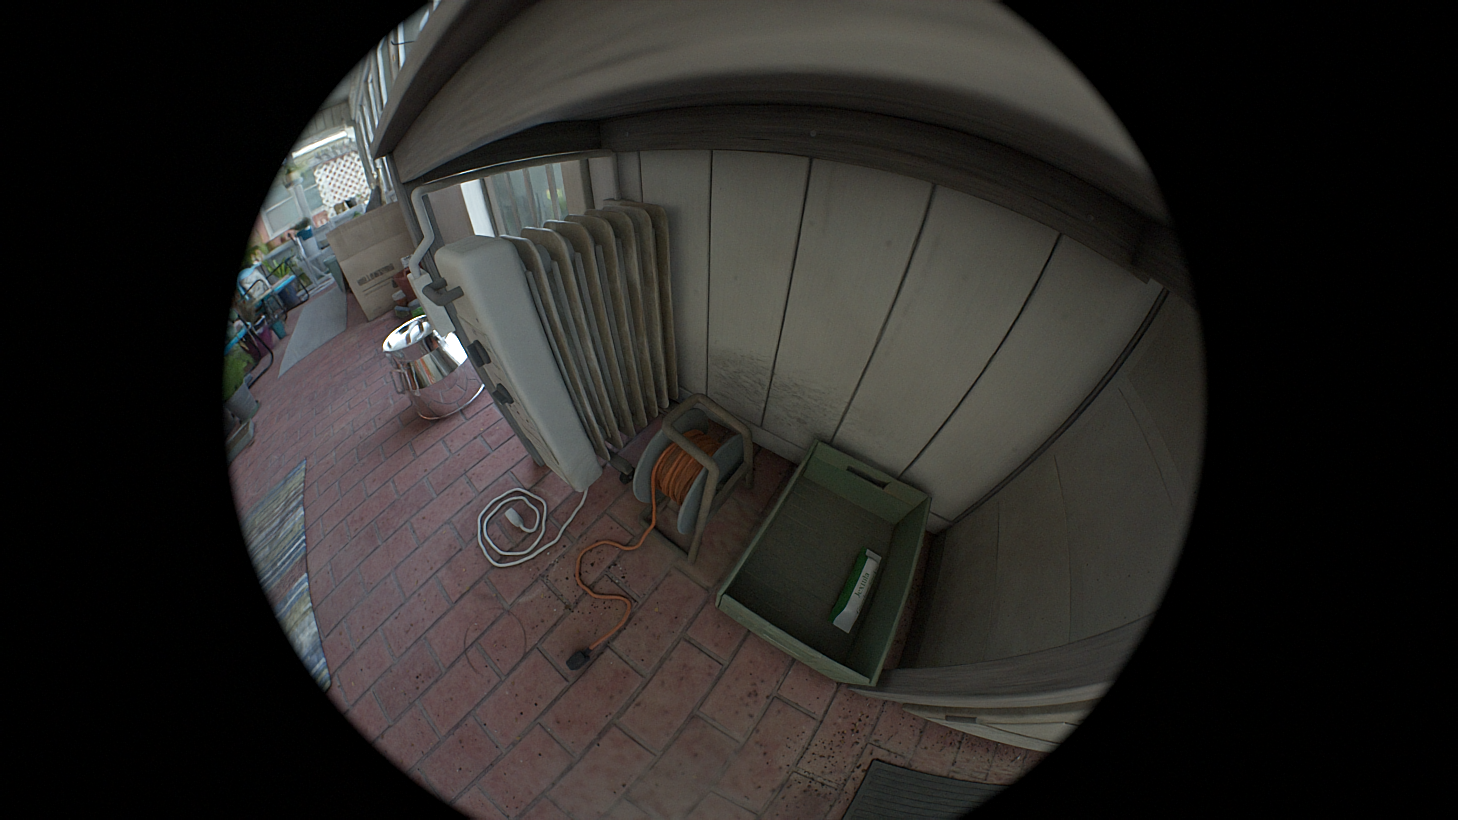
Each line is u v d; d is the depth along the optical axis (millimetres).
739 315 640
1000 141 207
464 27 57
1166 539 102
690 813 263
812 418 693
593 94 78
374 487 654
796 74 53
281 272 1746
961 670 222
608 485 752
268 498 491
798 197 428
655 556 627
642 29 56
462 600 499
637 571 600
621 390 627
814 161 380
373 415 864
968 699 183
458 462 763
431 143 161
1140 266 159
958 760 275
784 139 363
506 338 361
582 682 427
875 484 695
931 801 222
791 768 327
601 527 668
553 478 755
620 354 620
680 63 60
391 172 258
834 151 339
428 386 787
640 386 737
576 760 318
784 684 444
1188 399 114
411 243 1480
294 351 1219
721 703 420
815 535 659
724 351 731
